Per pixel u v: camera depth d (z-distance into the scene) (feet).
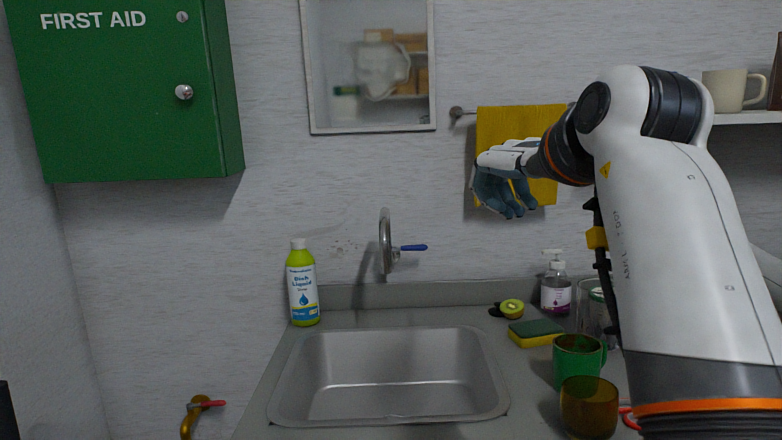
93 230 4.031
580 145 1.222
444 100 3.809
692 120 1.030
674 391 0.774
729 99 3.396
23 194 3.613
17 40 3.197
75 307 4.124
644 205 0.927
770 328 0.788
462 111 3.644
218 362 4.350
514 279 4.090
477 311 4.023
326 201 3.997
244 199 3.983
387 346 3.728
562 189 3.999
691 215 0.883
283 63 3.723
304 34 3.635
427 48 3.667
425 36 3.646
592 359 2.737
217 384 4.405
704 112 1.043
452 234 4.082
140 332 4.266
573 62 3.751
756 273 0.848
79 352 4.149
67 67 3.243
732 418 0.723
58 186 3.935
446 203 4.015
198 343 4.301
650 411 0.800
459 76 3.765
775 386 0.733
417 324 3.826
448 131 3.869
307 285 3.771
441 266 4.152
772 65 3.529
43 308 3.761
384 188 3.977
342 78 3.713
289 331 3.784
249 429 2.645
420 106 3.773
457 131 3.870
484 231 4.080
